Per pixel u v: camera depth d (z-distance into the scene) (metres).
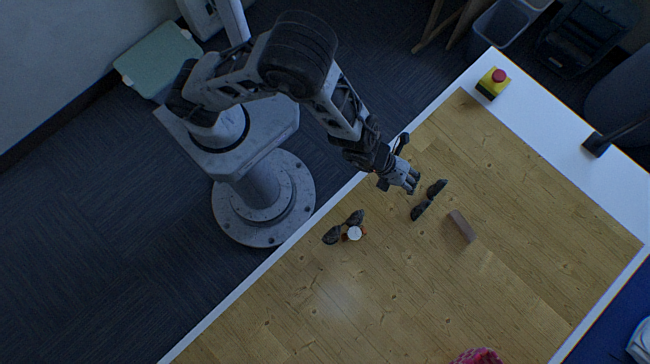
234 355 1.063
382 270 1.123
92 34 1.808
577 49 1.977
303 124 2.064
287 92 0.609
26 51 1.643
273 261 1.128
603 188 1.188
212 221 1.931
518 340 1.077
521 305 1.100
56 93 1.891
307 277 1.117
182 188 1.973
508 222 1.160
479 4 1.947
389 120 2.072
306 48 0.572
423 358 1.064
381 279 1.116
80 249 1.893
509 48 2.187
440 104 1.257
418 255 1.134
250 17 2.230
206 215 1.938
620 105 1.812
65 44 1.747
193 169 1.998
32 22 1.578
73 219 1.930
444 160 1.208
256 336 1.076
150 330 1.801
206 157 1.063
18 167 1.997
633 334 1.296
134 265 1.875
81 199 1.956
